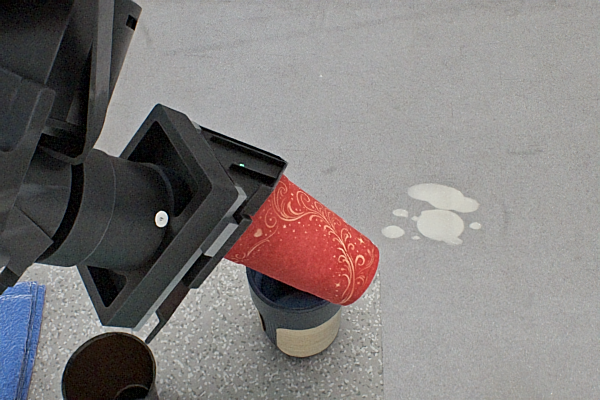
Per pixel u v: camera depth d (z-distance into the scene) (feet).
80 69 0.987
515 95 6.305
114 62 1.037
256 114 6.277
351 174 5.952
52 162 1.050
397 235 5.664
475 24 6.715
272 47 6.645
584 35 6.609
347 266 1.582
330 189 5.887
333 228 1.577
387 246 5.621
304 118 6.244
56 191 1.044
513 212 5.743
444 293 5.419
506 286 5.437
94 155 1.115
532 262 5.528
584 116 6.177
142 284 1.219
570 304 5.359
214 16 6.847
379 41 6.648
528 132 6.113
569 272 5.483
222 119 6.259
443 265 5.531
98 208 1.087
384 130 6.161
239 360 2.128
